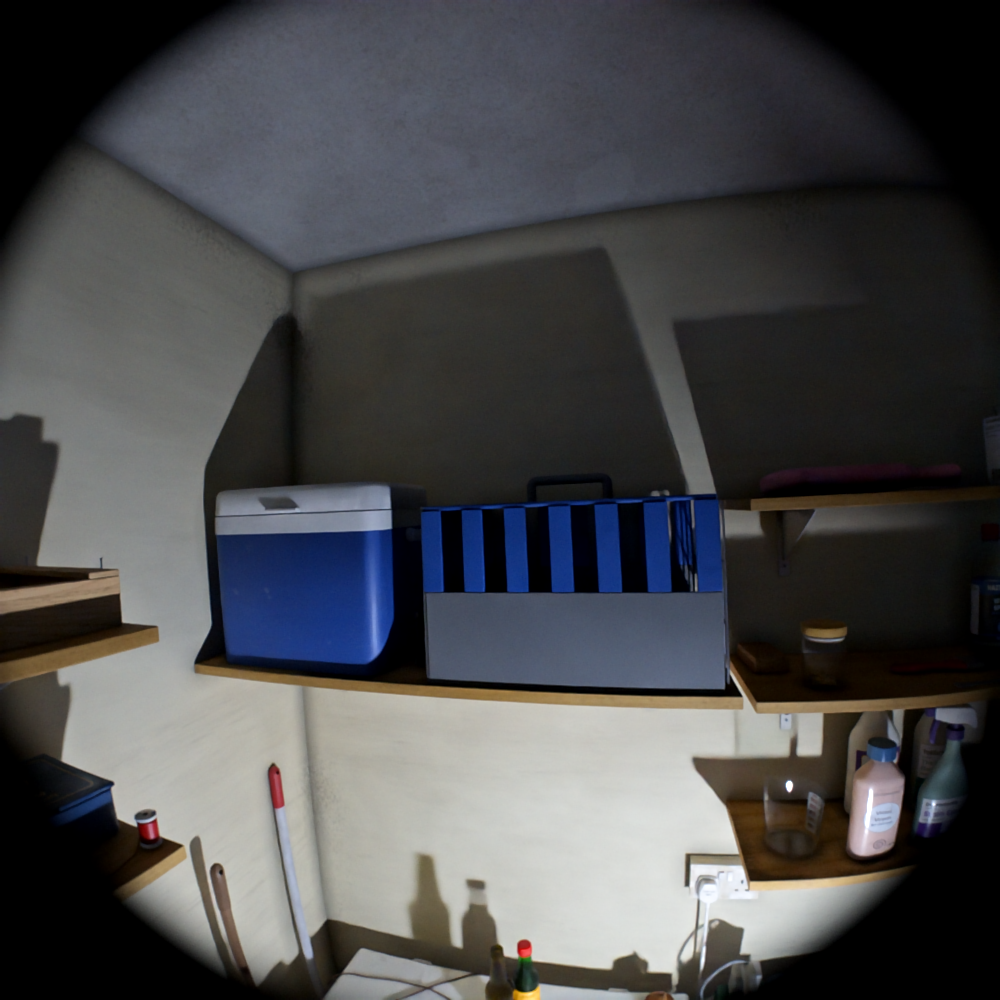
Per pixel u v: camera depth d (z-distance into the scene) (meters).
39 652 0.403
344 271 1.229
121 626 0.529
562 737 1.057
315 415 1.237
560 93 0.719
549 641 0.739
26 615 0.424
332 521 0.846
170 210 0.880
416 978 0.969
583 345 1.070
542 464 1.085
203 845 0.863
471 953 1.093
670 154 0.868
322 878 1.203
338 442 1.217
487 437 1.119
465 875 1.103
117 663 0.750
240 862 0.947
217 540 0.918
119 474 0.782
